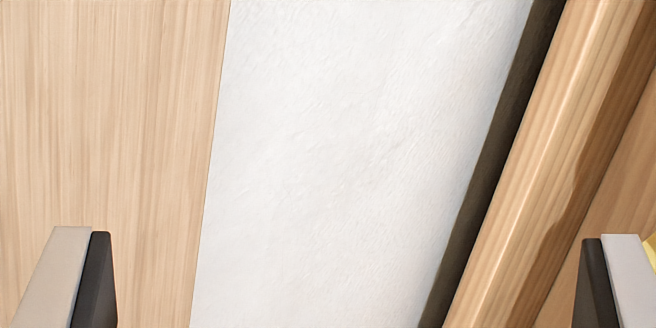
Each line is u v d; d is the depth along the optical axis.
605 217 0.725
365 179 0.582
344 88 0.511
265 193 0.524
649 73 0.646
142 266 0.455
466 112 0.611
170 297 0.485
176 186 0.435
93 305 0.149
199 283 0.536
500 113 0.642
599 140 0.660
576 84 0.583
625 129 0.682
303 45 0.468
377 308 0.704
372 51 0.507
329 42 0.479
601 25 0.557
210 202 0.497
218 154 0.477
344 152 0.549
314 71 0.486
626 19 0.573
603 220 0.727
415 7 0.508
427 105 0.576
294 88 0.484
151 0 0.359
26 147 0.363
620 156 0.694
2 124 0.348
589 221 0.736
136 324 0.480
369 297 0.684
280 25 0.448
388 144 0.574
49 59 0.344
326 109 0.512
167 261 0.465
